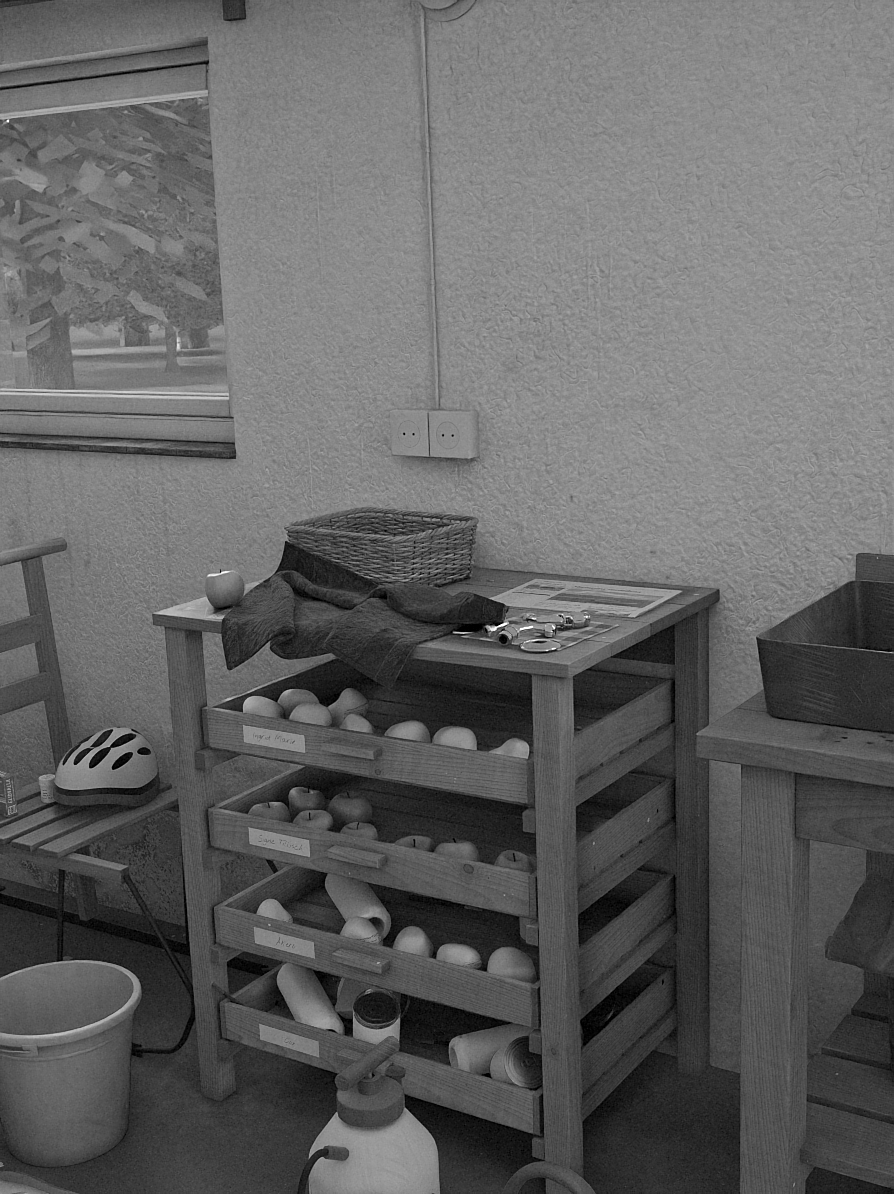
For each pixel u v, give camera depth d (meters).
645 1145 2.612
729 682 2.679
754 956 2.054
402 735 2.485
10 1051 2.519
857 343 2.439
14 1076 2.563
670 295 2.592
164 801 3.217
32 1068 2.548
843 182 2.400
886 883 2.260
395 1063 2.556
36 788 3.328
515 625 2.334
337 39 2.841
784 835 1.994
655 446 2.663
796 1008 2.064
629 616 2.463
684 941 2.776
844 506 2.504
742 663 2.658
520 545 2.851
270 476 3.137
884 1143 2.132
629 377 2.663
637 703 2.586
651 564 2.713
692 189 2.534
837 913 2.658
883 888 2.253
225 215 3.064
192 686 2.637
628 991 2.867
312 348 3.015
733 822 2.730
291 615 2.476
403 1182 2.069
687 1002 2.799
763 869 2.021
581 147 2.624
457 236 2.789
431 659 2.333
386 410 2.951
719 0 2.447
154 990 3.238
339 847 2.524
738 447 2.582
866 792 1.933
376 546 2.659
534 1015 2.385
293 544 2.778
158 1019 3.113
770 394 2.533
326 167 2.911
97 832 3.055
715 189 2.513
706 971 2.800
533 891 2.343
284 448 3.103
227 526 3.227
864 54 2.344
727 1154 2.578
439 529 2.693
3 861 3.851
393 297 2.890
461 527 2.738
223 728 2.628
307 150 2.927
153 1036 3.045
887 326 2.409
